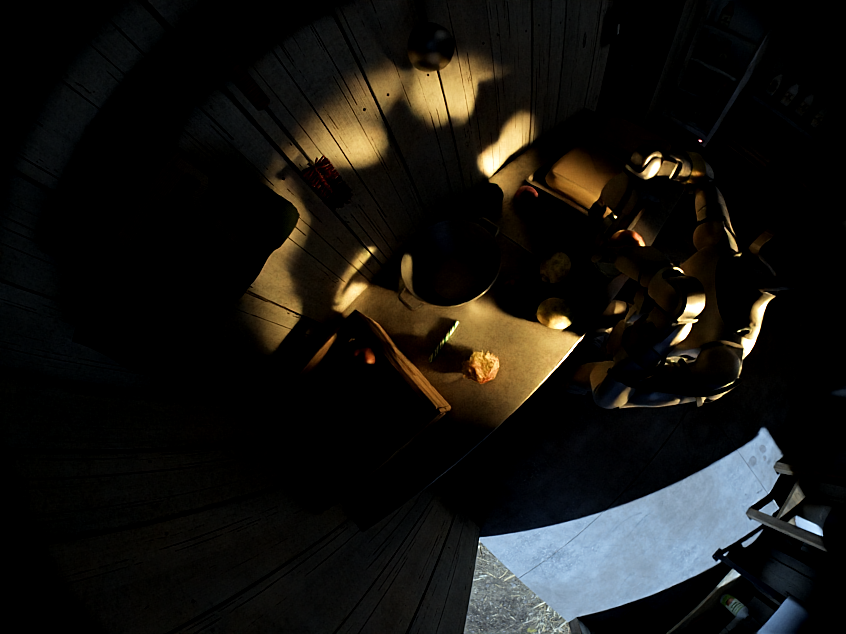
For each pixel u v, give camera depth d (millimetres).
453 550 811
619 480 1003
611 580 813
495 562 1054
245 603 219
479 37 306
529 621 858
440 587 579
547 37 358
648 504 901
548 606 868
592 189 538
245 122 227
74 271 143
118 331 213
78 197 103
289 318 582
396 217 596
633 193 331
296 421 575
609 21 342
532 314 564
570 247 579
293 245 449
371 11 191
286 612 255
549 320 496
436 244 628
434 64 266
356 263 620
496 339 573
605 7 303
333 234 503
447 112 440
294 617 255
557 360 520
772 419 700
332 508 597
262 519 400
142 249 195
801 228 78
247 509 389
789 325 756
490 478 1215
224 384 544
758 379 810
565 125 703
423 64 266
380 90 317
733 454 774
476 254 615
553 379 1241
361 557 509
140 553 148
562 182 575
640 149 286
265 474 512
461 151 556
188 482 319
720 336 221
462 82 386
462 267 642
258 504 423
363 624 329
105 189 129
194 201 215
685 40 606
